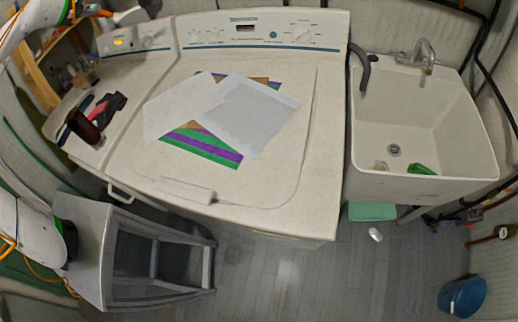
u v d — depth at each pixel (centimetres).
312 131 50.5
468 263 86.7
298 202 39.7
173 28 72.0
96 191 126.5
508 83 44.4
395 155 85.1
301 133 49.4
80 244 32.2
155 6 71.9
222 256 108.2
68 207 38.7
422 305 77.9
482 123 55.3
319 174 43.3
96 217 38.3
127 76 74.2
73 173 102.8
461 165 64.3
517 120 41.7
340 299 89.7
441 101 77.8
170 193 38.6
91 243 33.3
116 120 57.5
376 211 120.5
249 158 45.7
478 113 58.2
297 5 71.1
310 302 90.0
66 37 80.4
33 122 60.2
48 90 54.5
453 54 70.1
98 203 41.0
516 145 43.6
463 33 60.8
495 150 53.5
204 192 38.7
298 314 85.7
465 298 67.5
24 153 51.6
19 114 46.0
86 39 94.6
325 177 42.7
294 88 59.3
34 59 42.9
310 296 92.3
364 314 81.9
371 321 78.3
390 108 88.2
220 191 41.2
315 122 51.9
